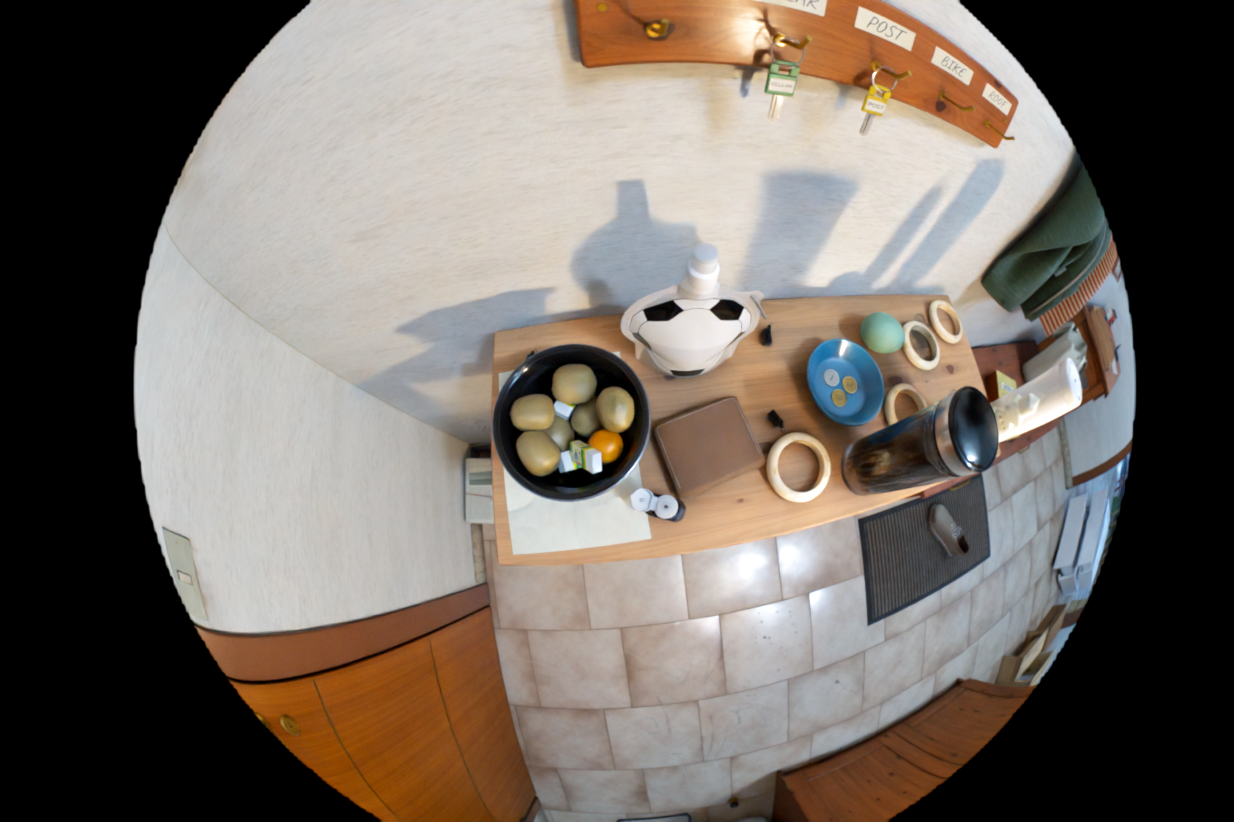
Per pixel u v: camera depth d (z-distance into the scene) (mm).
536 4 132
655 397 450
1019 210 270
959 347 458
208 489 204
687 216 355
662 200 331
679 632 1001
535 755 805
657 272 444
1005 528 973
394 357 545
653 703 903
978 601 873
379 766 238
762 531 386
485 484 1062
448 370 626
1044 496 972
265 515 318
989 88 110
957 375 440
